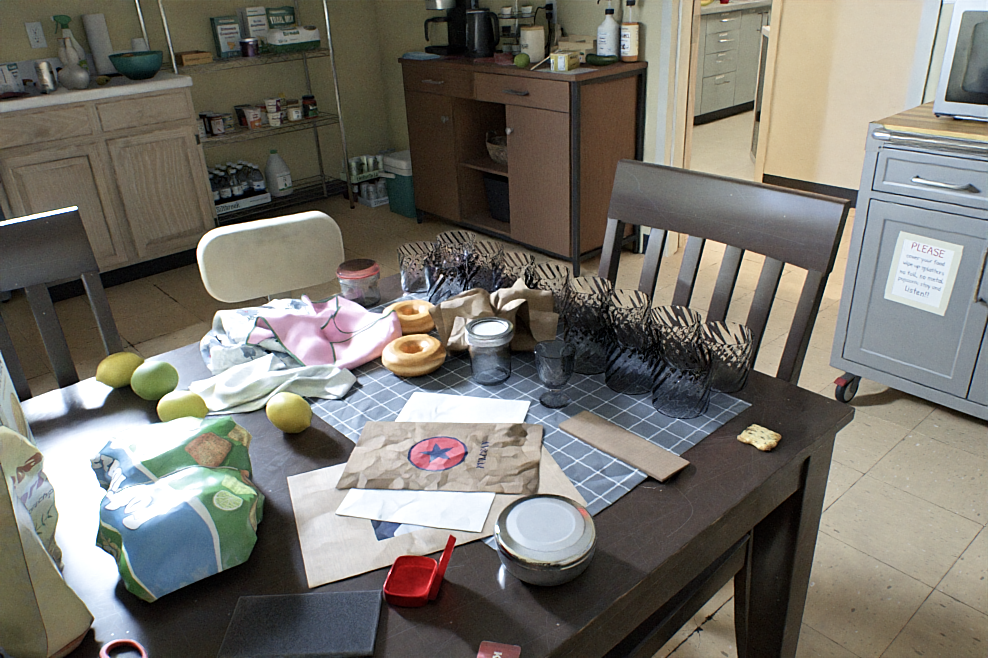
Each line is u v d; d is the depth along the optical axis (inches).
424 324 51.62
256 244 65.82
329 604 30.39
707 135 236.09
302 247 67.75
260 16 163.33
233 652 28.52
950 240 80.07
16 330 129.47
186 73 149.30
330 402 44.95
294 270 68.24
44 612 27.87
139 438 36.83
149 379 44.84
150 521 31.06
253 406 44.83
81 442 42.45
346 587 31.59
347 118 190.98
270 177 171.87
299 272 68.52
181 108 140.28
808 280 45.48
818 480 42.99
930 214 80.64
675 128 134.33
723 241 50.56
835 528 76.30
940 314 83.33
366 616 29.79
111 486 34.21
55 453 41.59
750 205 48.95
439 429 41.56
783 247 47.16
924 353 86.10
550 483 36.99
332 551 33.50
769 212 47.90
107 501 32.79
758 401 42.82
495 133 154.44
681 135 137.17
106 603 31.44
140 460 34.57
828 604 67.64
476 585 31.33
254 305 134.09
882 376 90.71
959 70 77.46
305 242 67.70
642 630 43.94
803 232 46.00
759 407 42.27
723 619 66.72
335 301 57.14
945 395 85.78
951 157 77.32
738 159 208.10
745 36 248.34
